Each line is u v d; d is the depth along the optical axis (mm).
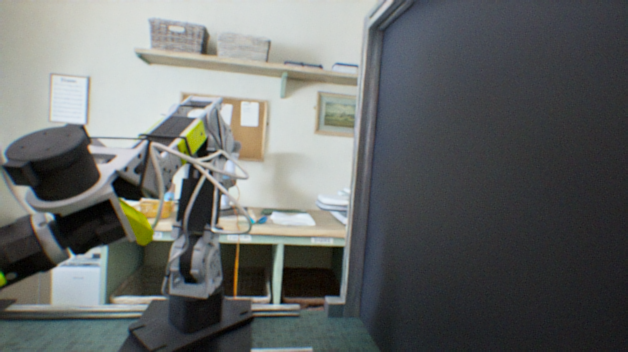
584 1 283
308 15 2368
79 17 2141
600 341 252
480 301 383
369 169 760
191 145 496
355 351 642
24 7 2090
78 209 313
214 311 631
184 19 2241
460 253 425
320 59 2400
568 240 283
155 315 670
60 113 2145
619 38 254
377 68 749
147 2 2199
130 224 368
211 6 2262
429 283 492
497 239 364
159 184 389
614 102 254
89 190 313
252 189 2380
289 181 2418
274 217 1965
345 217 1983
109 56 2182
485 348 370
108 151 370
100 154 369
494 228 369
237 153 2121
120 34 2185
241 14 2296
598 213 260
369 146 757
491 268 370
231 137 653
